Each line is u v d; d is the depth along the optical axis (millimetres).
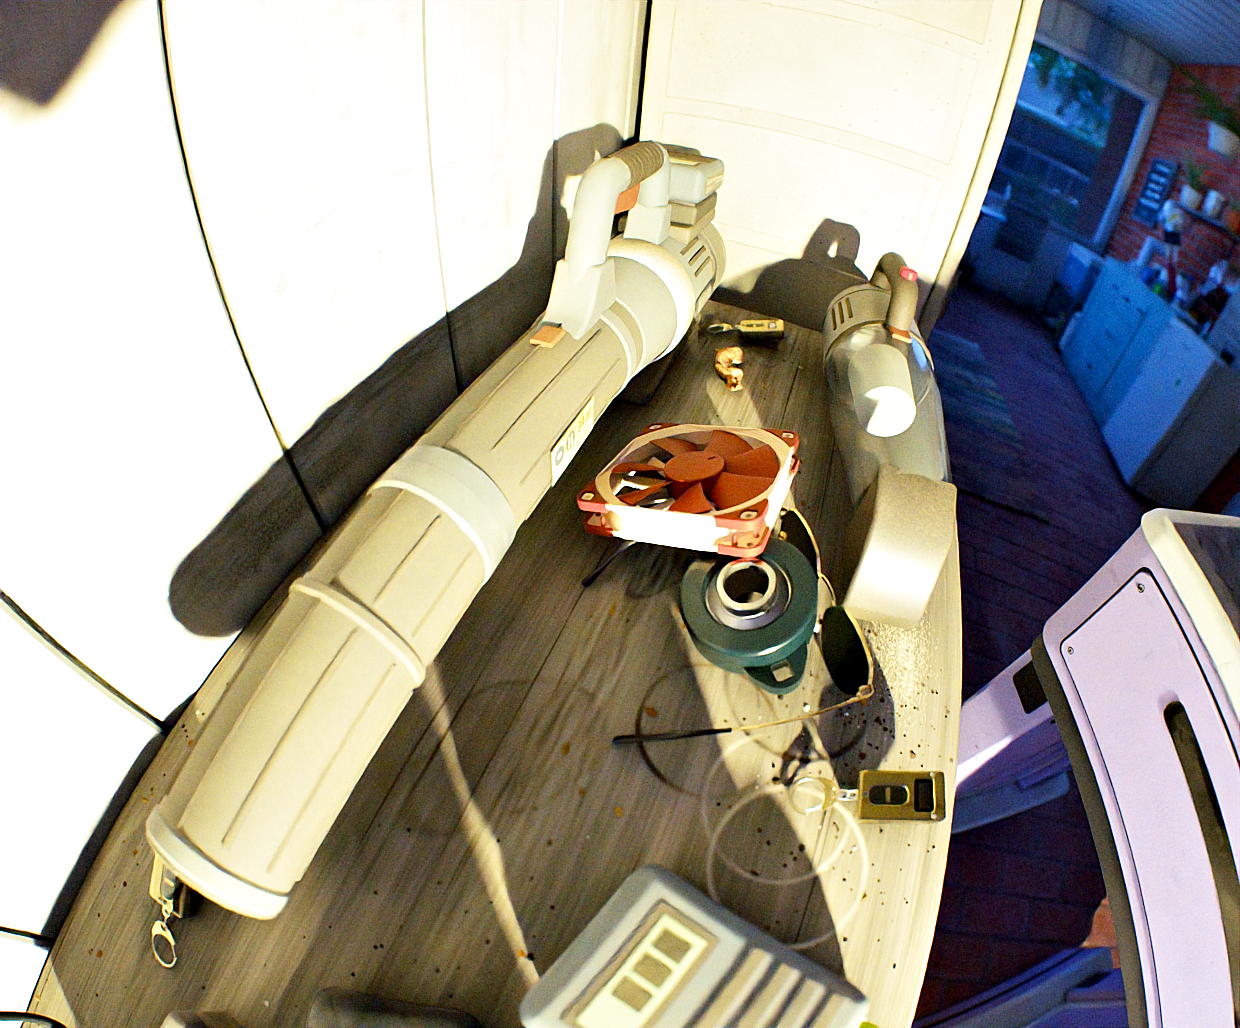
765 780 261
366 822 225
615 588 333
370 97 214
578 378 315
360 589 196
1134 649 216
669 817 245
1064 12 1557
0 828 106
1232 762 136
